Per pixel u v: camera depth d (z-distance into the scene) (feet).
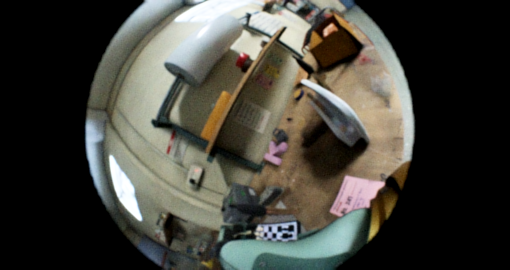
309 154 1.056
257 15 2.189
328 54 0.934
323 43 0.837
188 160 1.880
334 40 0.629
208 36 0.996
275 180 1.411
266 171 1.800
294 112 1.836
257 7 2.205
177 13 1.289
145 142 1.538
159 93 1.657
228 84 2.066
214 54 1.270
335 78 0.962
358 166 0.405
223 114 1.272
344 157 0.587
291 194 0.967
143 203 1.293
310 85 0.664
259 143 2.240
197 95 1.915
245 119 2.156
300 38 2.649
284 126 1.988
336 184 0.536
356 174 0.392
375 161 0.253
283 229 0.596
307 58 2.079
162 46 1.491
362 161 0.383
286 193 1.050
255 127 2.205
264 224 0.878
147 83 1.507
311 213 0.572
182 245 1.455
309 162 0.995
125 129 1.283
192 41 0.906
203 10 2.027
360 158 0.414
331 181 0.603
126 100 1.246
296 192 0.920
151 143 1.622
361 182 0.308
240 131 2.142
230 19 1.041
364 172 0.323
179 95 1.809
